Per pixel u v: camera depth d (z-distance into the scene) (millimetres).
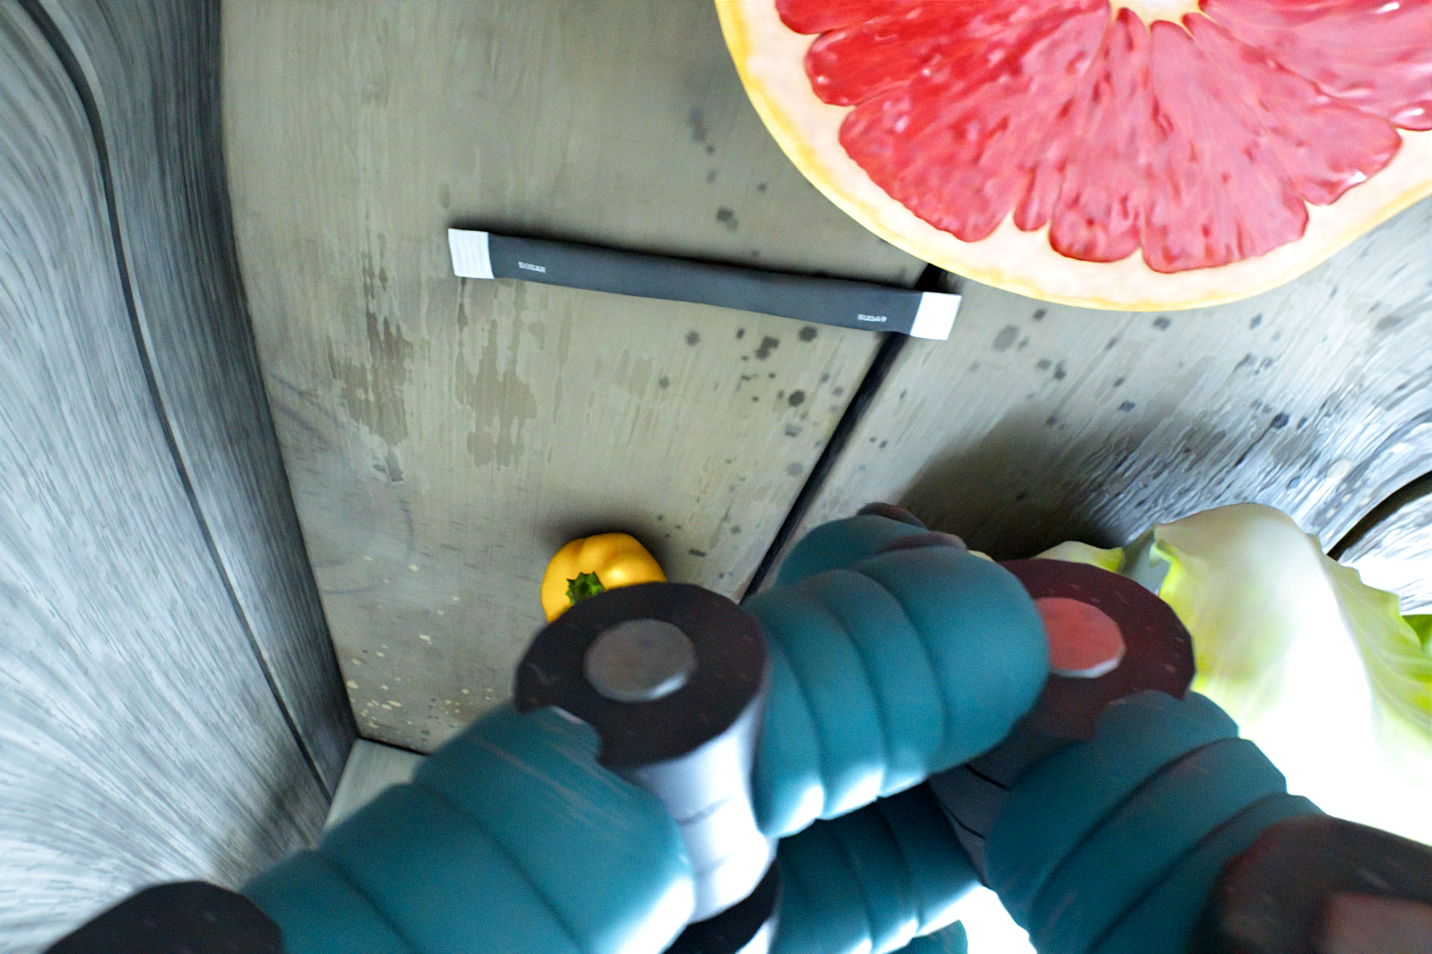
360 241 190
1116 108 99
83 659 205
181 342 237
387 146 169
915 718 52
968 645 53
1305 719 125
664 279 177
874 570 59
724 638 52
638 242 179
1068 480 215
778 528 252
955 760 55
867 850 64
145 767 255
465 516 271
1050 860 52
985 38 96
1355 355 165
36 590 176
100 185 166
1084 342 180
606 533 258
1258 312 165
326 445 253
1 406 151
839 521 81
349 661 379
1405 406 172
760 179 163
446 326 207
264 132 170
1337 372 170
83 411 188
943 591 55
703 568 273
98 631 214
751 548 260
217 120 216
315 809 516
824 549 77
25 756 184
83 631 204
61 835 206
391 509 275
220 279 251
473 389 223
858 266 175
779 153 158
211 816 328
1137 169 105
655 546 268
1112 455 205
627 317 195
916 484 225
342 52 153
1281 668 133
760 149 158
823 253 174
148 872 260
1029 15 92
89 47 149
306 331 215
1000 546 240
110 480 211
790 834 66
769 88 106
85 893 225
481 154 168
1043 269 120
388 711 421
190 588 282
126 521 226
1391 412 175
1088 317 175
